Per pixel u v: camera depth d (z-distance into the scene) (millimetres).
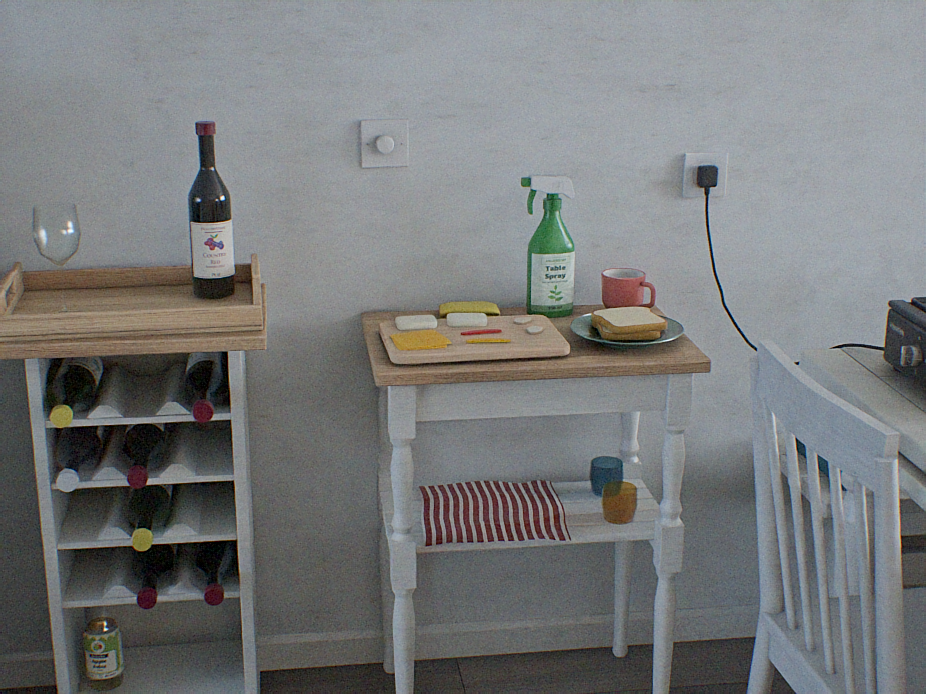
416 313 2514
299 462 2615
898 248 2652
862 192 2607
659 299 2616
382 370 2199
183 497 2467
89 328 2147
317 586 2699
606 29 2445
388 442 2561
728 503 2770
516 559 2742
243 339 2162
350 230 2492
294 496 2635
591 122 2493
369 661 2750
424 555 2711
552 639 2793
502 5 2407
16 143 2364
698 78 2495
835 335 2690
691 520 2770
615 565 2722
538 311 2478
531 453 2676
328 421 2598
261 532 2648
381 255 2514
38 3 2300
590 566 2770
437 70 2426
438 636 2755
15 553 2591
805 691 1916
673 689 2661
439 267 2536
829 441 1667
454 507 2504
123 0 2317
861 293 2670
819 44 2507
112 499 2482
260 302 2191
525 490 2583
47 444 2283
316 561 2683
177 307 2293
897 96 2558
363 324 2457
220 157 2420
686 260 2599
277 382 2560
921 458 1833
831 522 2675
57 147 2376
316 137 2432
